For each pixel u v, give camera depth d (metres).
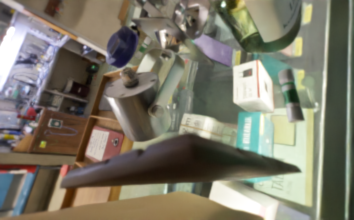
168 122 0.245
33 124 1.989
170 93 0.215
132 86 0.212
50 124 2.088
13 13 2.691
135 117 0.207
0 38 2.720
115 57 0.407
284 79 0.163
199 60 0.252
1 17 2.722
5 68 2.767
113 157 0.051
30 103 2.778
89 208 0.120
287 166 0.100
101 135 0.381
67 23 1.335
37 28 3.051
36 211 3.115
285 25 0.153
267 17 0.142
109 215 0.116
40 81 2.761
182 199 0.179
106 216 0.114
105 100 0.422
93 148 0.388
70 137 2.278
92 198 0.348
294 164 0.136
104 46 1.555
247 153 0.057
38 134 2.028
